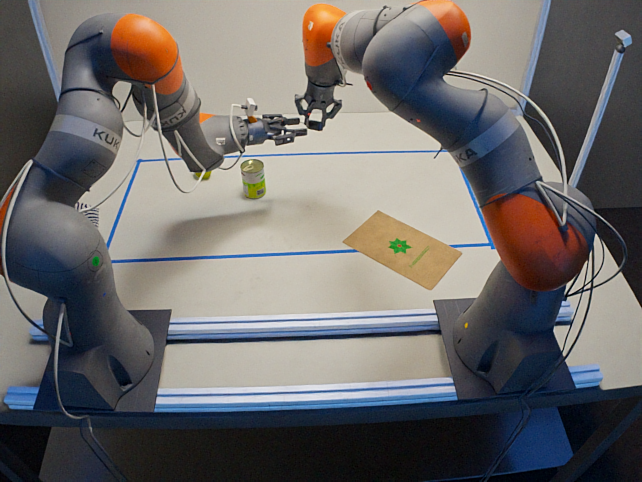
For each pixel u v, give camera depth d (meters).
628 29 2.191
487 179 0.868
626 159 2.749
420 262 1.436
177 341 1.239
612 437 1.375
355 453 1.682
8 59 2.078
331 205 1.619
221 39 1.804
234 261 1.439
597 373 1.117
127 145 1.880
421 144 1.879
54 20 1.693
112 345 1.024
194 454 1.672
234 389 1.100
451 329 1.211
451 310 1.253
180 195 1.656
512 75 1.953
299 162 1.790
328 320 1.248
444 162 1.796
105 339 1.003
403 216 1.581
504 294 1.020
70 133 0.862
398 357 1.209
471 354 1.117
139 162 1.796
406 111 0.862
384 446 1.700
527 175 0.839
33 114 2.285
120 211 1.598
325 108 1.382
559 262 0.829
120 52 0.895
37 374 1.155
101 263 0.888
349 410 1.108
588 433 1.952
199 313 1.303
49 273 0.822
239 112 2.020
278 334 1.243
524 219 0.835
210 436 1.722
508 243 0.862
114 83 0.984
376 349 1.226
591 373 1.117
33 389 1.081
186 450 1.681
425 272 1.408
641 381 1.139
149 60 0.914
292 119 1.443
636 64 2.324
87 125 0.872
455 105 0.837
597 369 1.126
